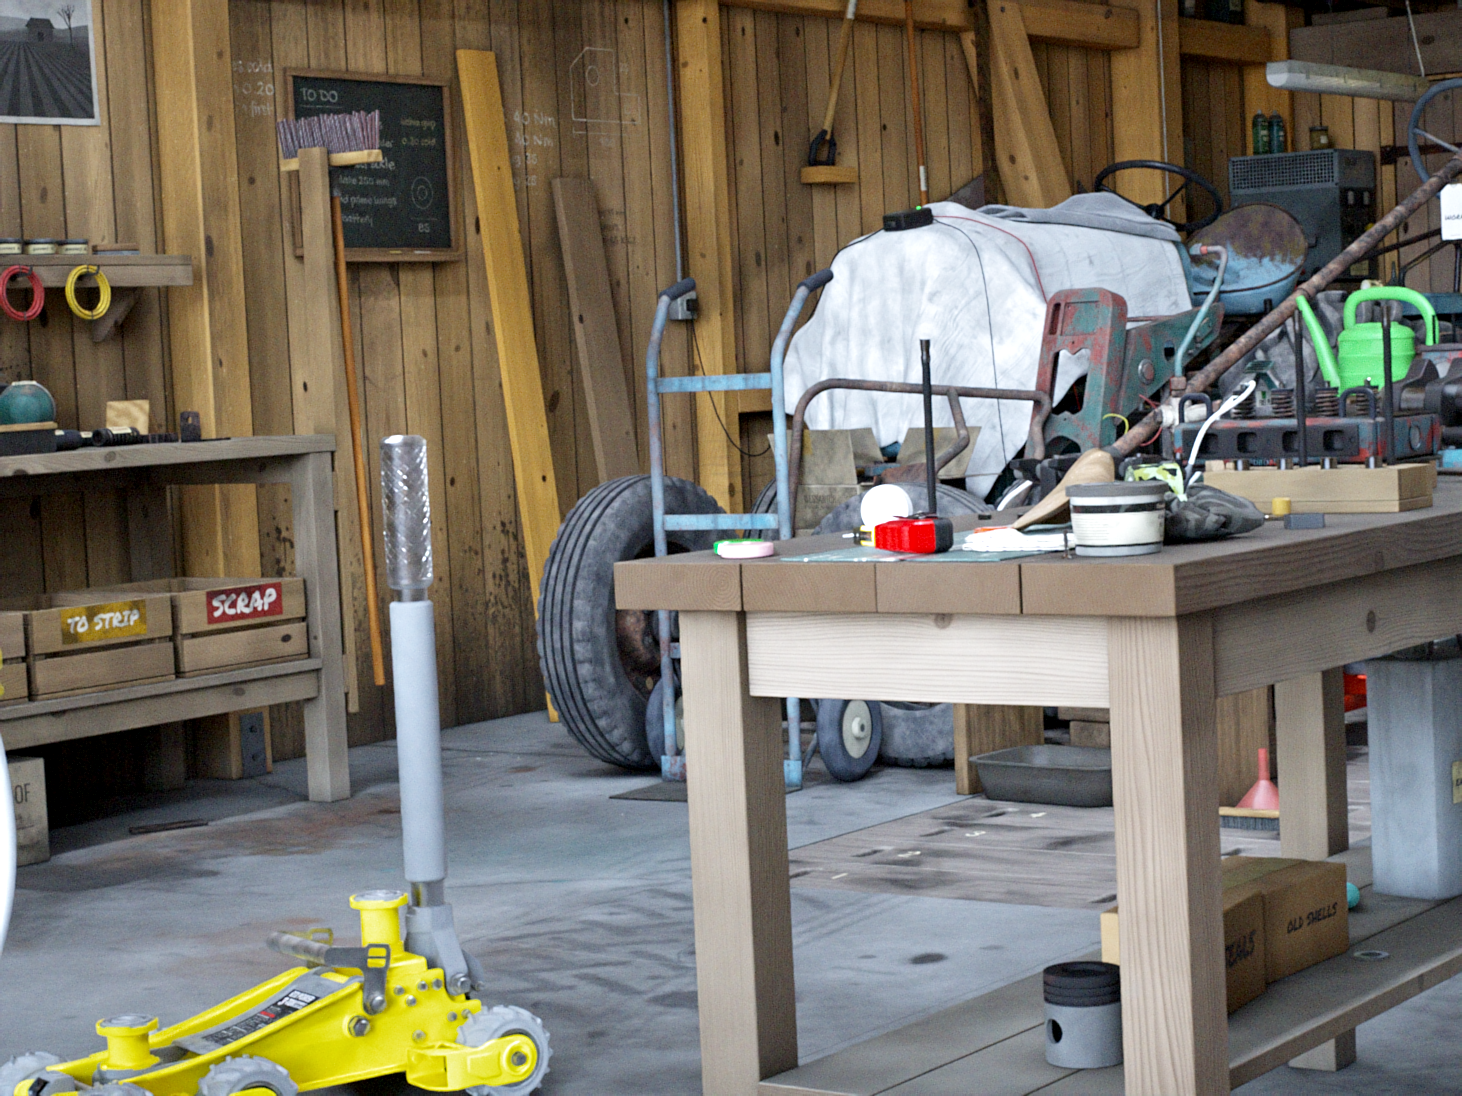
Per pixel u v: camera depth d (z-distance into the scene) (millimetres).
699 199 9049
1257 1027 2952
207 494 7302
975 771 6514
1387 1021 4189
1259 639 2691
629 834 6191
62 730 6228
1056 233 8463
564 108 8612
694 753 2856
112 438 6597
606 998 4599
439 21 8168
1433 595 3020
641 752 7012
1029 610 2555
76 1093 3688
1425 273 11868
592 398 8528
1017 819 6144
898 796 6535
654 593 2793
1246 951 3055
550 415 8555
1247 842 5728
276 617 6760
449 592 8194
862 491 7456
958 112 10392
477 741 7869
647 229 8930
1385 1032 4125
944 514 6830
